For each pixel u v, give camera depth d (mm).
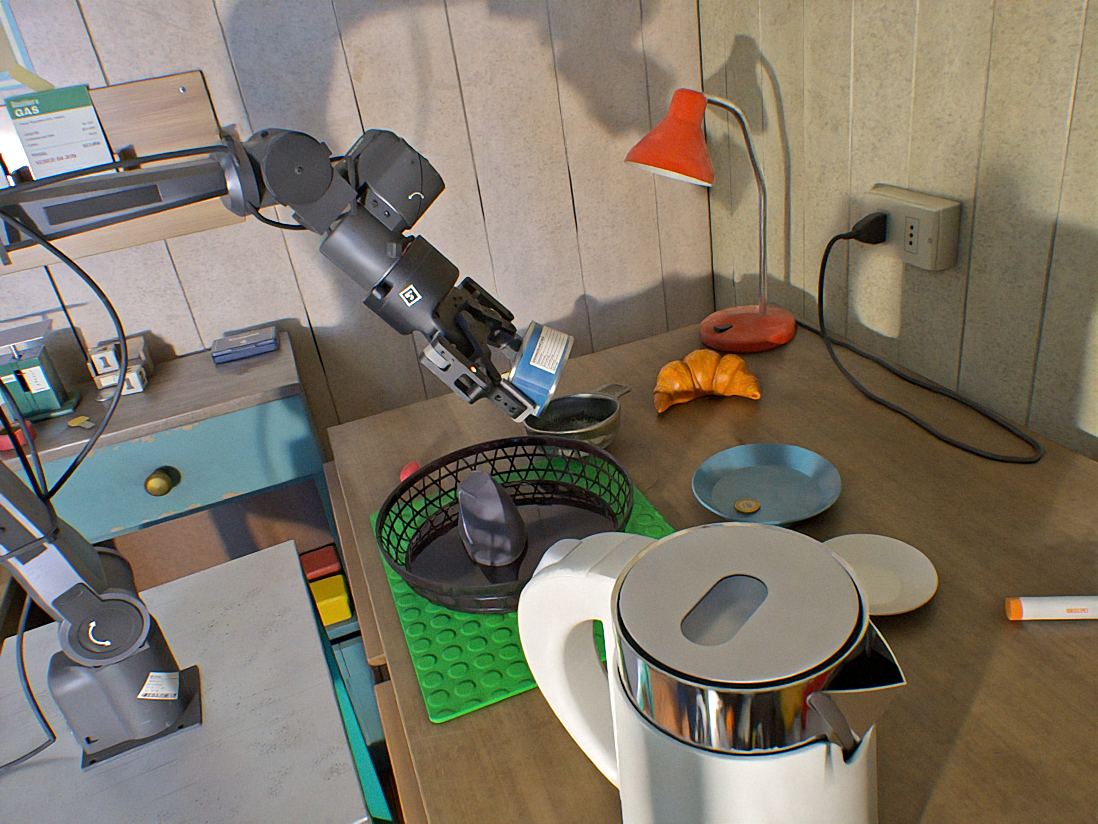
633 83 1355
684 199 1470
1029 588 670
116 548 1347
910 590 676
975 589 678
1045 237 848
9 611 1111
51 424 1109
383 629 740
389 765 1449
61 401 1140
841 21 1040
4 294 1171
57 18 1066
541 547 802
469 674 670
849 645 361
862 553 723
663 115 1394
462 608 724
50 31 1069
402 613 749
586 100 1340
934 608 666
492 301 769
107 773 668
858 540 730
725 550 427
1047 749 541
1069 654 606
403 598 767
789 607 384
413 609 751
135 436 1070
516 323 1456
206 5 1115
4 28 1051
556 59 1298
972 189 921
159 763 670
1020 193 862
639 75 1353
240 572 889
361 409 1423
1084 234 806
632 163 1051
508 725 624
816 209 1197
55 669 660
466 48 1247
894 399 966
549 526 831
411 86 1243
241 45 1147
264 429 1129
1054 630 628
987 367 973
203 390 1137
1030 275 879
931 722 572
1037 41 795
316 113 1214
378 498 938
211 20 1124
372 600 779
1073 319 845
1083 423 869
